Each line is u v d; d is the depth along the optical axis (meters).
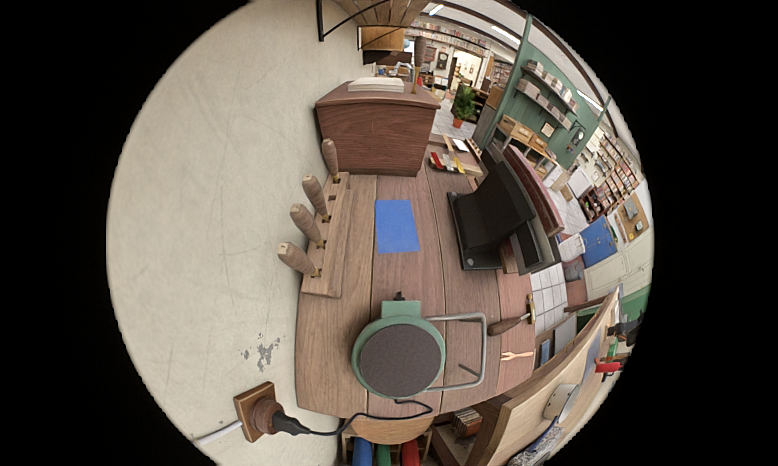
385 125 0.285
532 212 0.174
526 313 0.266
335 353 0.243
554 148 1.352
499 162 0.239
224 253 0.113
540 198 0.166
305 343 0.247
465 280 0.309
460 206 0.350
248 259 0.153
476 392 0.194
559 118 0.734
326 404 0.189
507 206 0.226
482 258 0.318
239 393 0.074
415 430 0.268
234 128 0.090
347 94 0.237
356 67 0.500
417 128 0.286
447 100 3.704
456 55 2.974
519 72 0.571
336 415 0.178
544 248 0.157
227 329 0.100
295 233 0.283
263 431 0.051
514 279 0.307
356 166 0.399
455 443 0.304
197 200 0.071
